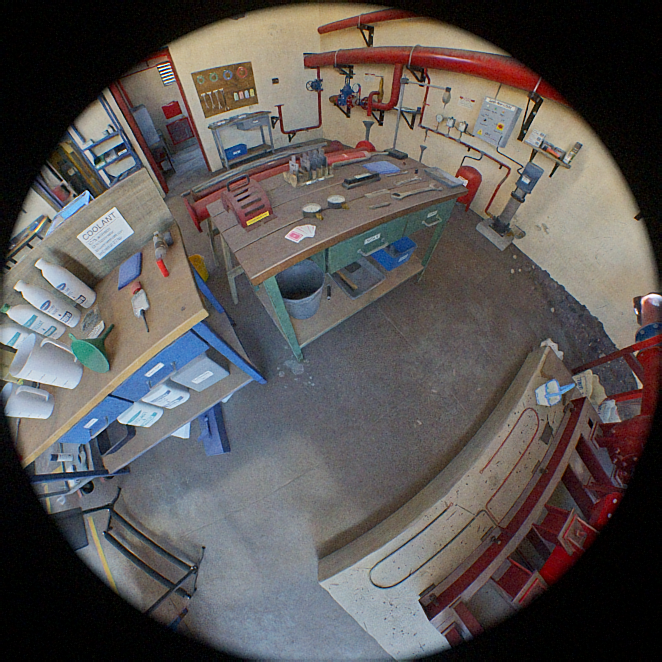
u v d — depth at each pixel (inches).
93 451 33.45
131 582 23.46
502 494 29.86
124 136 57.23
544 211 54.36
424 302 60.72
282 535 35.27
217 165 109.95
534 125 36.90
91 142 44.53
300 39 59.80
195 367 34.39
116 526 30.17
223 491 39.35
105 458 32.78
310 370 52.58
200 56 47.78
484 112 44.45
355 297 50.00
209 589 26.43
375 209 27.43
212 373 39.32
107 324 20.17
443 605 18.31
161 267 21.37
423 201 29.18
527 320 58.26
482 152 58.61
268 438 45.58
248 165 47.58
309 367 52.90
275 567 31.15
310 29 56.15
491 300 61.32
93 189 122.35
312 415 47.99
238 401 49.18
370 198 28.84
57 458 26.83
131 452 34.60
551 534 17.11
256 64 64.16
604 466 22.89
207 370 37.47
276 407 48.74
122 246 23.62
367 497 39.54
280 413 48.15
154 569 26.64
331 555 32.55
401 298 61.26
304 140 129.62
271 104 91.57
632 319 37.81
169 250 25.33
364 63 57.73
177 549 30.52
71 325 19.73
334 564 28.51
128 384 20.32
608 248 38.01
